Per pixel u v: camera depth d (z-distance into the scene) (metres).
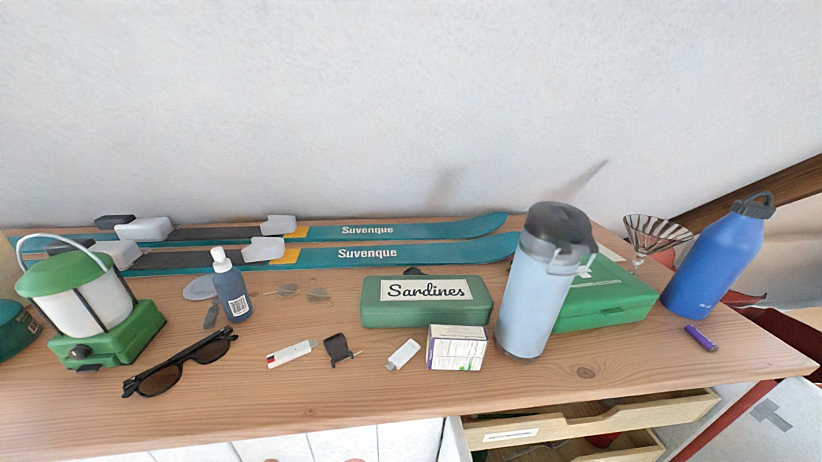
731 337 0.496
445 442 0.418
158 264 0.601
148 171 0.615
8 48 0.363
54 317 0.363
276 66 0.413
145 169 0.608
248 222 0.887
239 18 0.351
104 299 0.387
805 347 0.749
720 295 0.495
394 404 0.378
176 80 0.421
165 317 0.501
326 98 0.472
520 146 0.633
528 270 0.361
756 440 0.515
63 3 0.323
